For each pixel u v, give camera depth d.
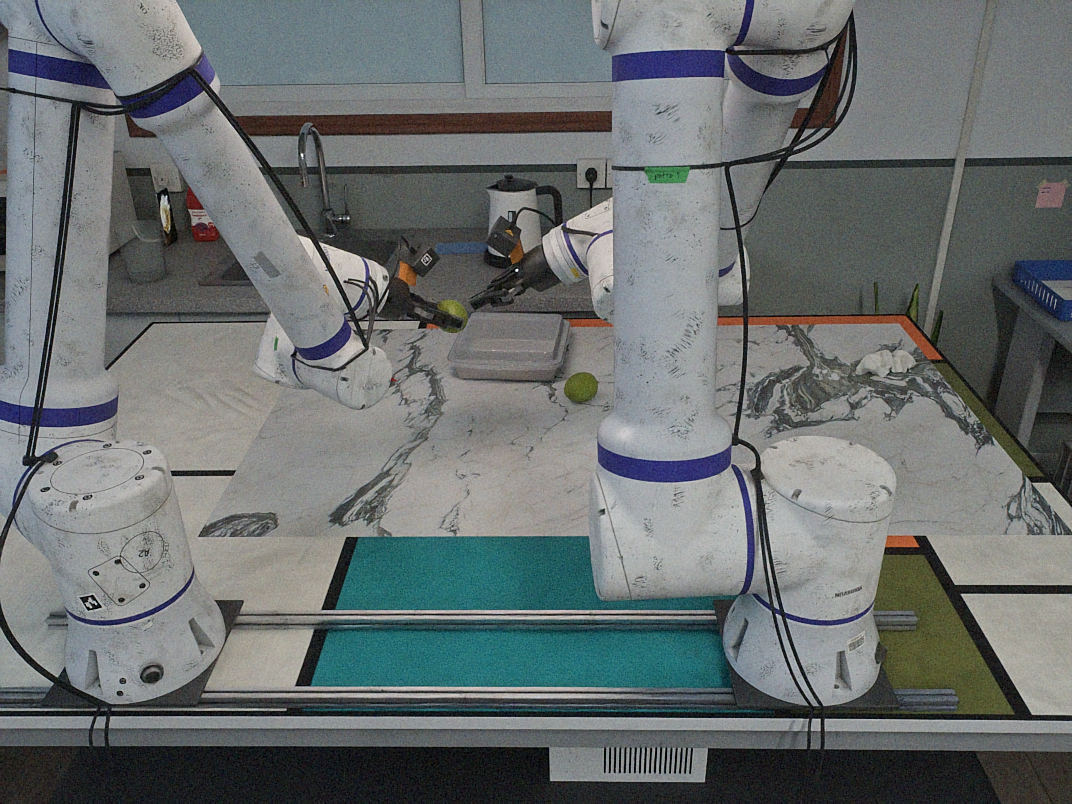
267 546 1.491
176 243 2.839
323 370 1.358
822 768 1.874
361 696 1.172
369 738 1.201
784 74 0.993
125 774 1.902
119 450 1.159
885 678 1.171
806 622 1.102
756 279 2.966
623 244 0.990
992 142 2.734
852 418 1.818
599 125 2.745
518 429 1.809
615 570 1.046
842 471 1.077
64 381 1.188
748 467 1.103
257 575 1.425
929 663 1.229
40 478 1.105
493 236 1.544
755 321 2.258
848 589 1.077
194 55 1.053
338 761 1.917
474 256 2.669
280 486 1.647
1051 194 2.796
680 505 1.026
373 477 1.666
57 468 1.124
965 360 3.065
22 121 1.094
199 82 1.049
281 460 1.726
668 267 0.970
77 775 1.903
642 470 1.022
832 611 1.090
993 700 1.170
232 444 1.785
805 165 2.790
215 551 1.482
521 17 2.657
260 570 1.436
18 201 1.121
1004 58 2.625
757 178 1.182
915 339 2.142
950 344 3.041
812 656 1.117
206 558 1.467
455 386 1.981
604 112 2.733
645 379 1.012
